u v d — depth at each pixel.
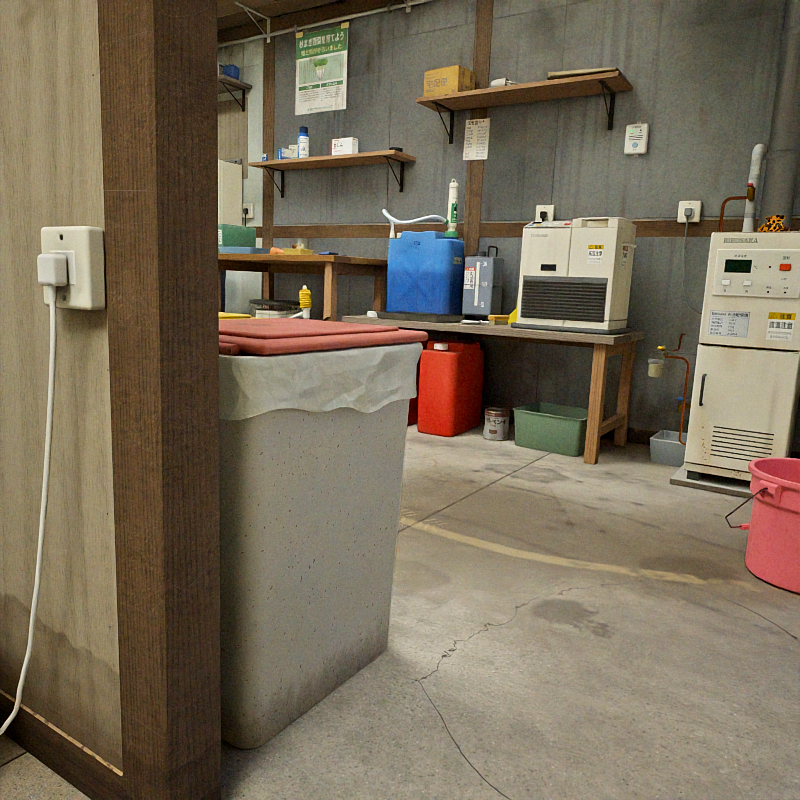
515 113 3.109
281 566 0.924
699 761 0.962
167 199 0.650
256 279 4.129
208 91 0.674
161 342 0.666
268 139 3.937
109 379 0.715
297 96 3.780
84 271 0.676
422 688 1.109
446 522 1.893
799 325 2.098
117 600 0.752
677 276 2.813
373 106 3.522
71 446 0.771
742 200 2.649
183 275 0.677
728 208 2.679
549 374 3.173
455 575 1.547
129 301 0.675
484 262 3.079
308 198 3.832
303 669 1.007
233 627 0.907
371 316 3.202
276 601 0.927
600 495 2.206
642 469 2.557
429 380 2.960
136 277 0.665
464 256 3.336
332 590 1.038
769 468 1.705
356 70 3.552
